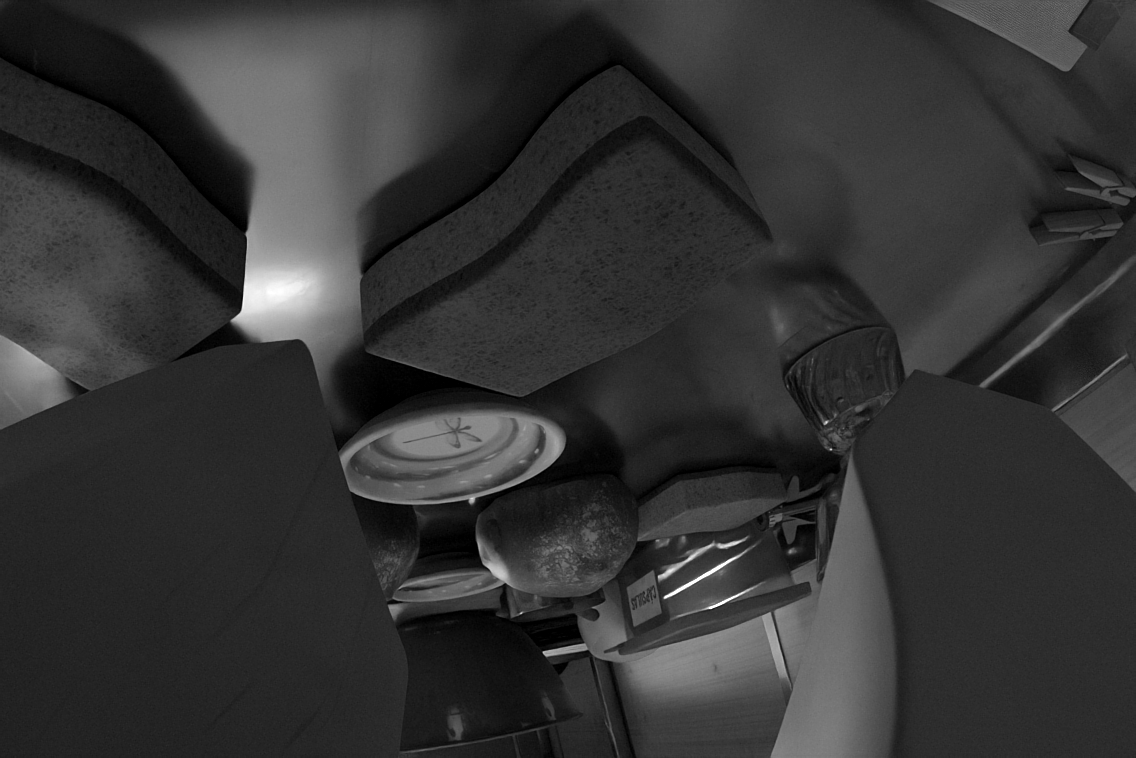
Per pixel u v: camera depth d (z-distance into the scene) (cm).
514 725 62.4
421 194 16.9
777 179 19.4
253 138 13.7
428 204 17.3
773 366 31.8
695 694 89.9
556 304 18.1
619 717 116.7
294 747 6.3
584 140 14.1
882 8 13.6
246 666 5.7
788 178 19.4
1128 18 13.3
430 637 68.7
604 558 38.3
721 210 15.9
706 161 15.4
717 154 17.2
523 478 30.9
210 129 13.0
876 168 19.6
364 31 12.1
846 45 14.7
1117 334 28.9
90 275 12.2
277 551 6.3
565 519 37.4
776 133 17.5
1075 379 32.4
